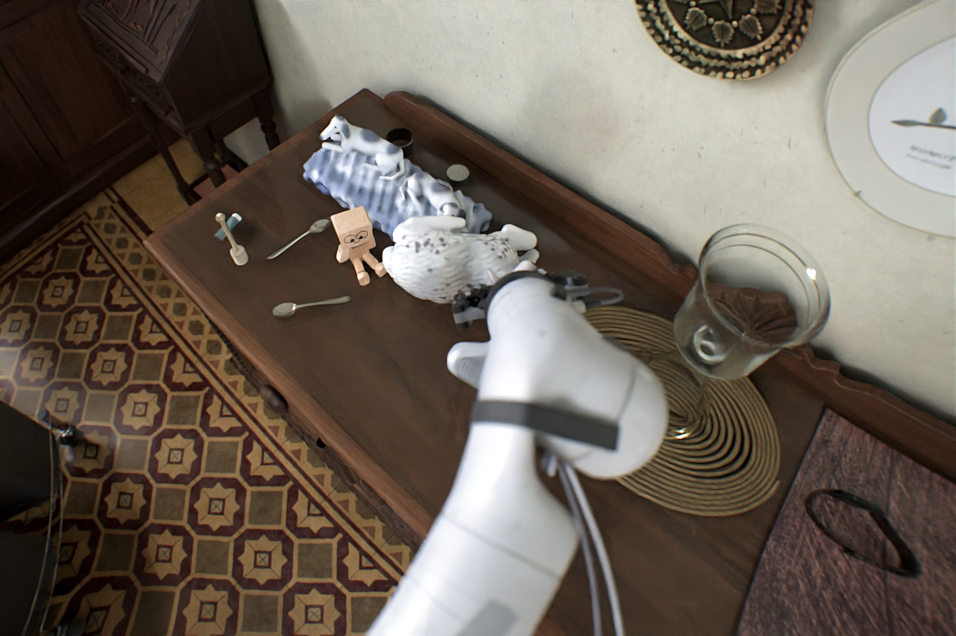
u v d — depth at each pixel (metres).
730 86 0.586
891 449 0.637
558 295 0.413
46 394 1.615
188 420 1.581
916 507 0.606
